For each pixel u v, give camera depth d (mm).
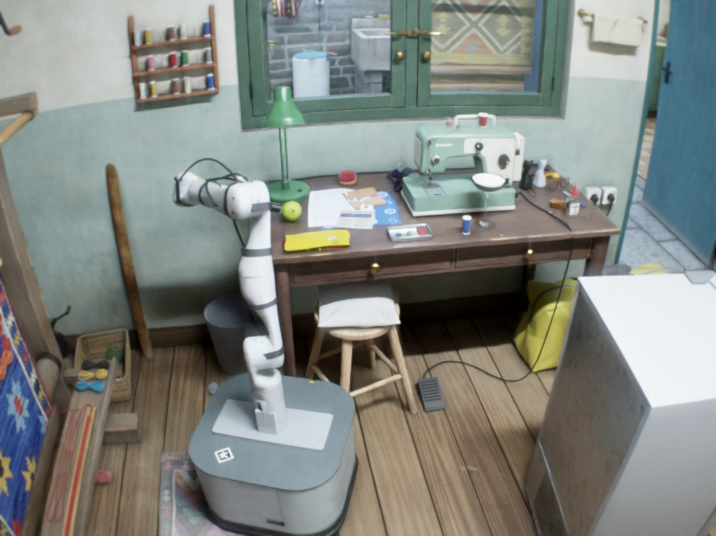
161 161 2105
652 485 1195
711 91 2863
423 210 1940
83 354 2386
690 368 1130
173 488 1874
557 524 1567
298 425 1749
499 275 2662
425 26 2059
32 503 1512
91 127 1974
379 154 2253
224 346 2303
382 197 2088
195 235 2294
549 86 2265
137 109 1979
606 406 1263
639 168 4463
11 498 1222
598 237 1930
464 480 1933
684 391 1071
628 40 2079
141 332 2406
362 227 1893
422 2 2006
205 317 2299
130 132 2019
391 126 2199
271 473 1597
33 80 1824
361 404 2265
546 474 1746
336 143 2198
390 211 1992
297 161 2209
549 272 2705
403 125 2205
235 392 1882
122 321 2441
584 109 2287
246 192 1438
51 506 1361
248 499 1619
